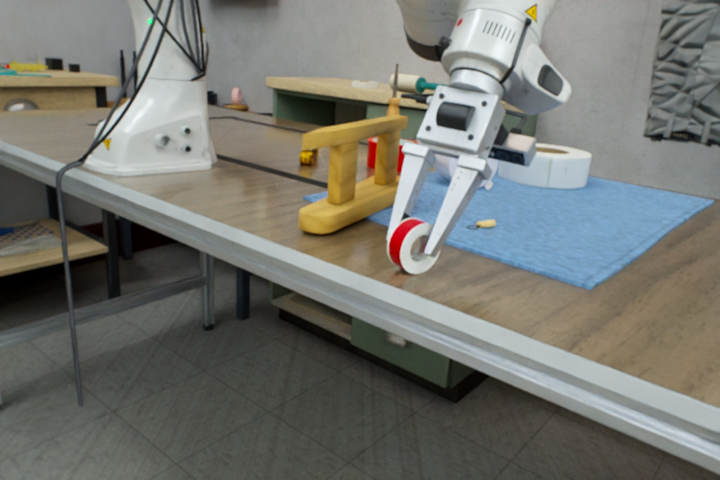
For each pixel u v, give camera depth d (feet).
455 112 1.821
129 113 2.985
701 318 1.696
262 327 7.026
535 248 2.177
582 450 5.205
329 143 2.111
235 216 2.353
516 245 2.196
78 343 6.375
